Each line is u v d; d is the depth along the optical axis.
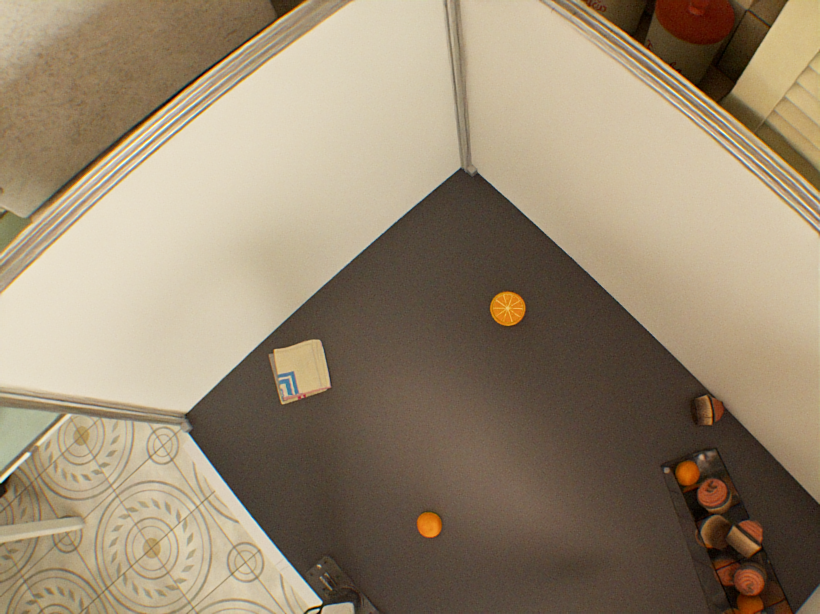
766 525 0.998
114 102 0.801
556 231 1.098
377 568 0.996
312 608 0.921
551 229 1.111
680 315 0.929
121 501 1.909
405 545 1.006
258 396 1.080
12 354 0.590
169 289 0.752
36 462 1.947
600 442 1.047
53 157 0.787
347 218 1.003
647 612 0.965
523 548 1.001
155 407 0.960
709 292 0.793
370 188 0.982
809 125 0.533
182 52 0.826
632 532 1.004
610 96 0.633
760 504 1.009
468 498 1.026
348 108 0.758
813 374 0.713
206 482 1.925
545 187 0.981
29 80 0.667
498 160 1.054
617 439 1.048
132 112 0.842
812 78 0.488
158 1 0.725
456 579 0.989
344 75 0.696
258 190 0.747
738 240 0.644
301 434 1.061
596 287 1.123
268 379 1.089
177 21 0.774
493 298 1.121
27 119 0.707
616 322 1.104
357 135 0.826
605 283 1.097
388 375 1.087
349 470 1.042
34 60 0.652
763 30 0.849
